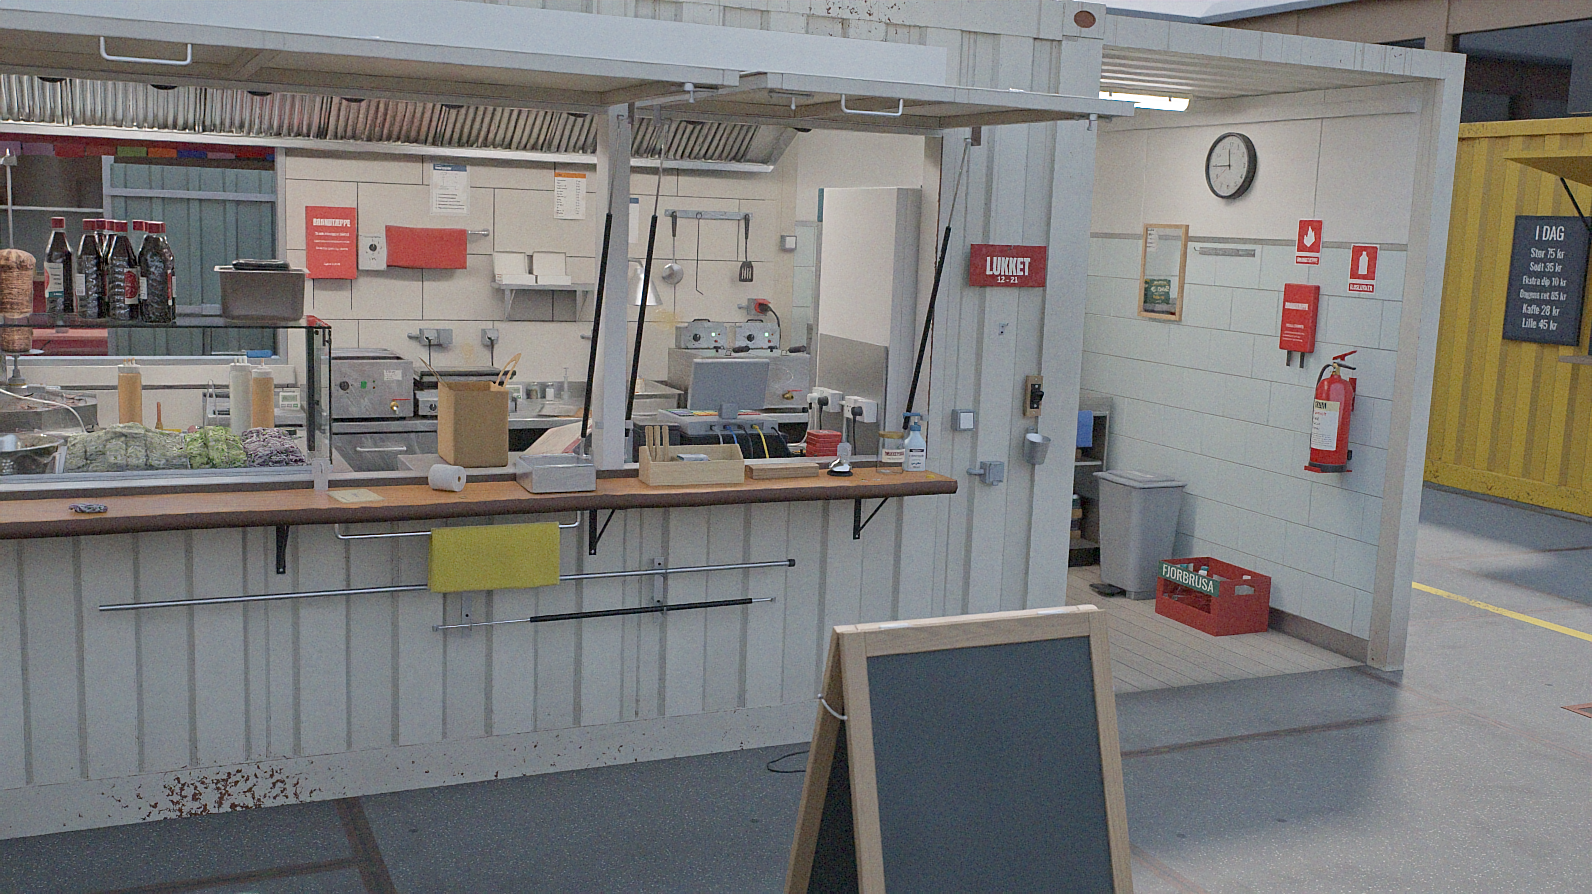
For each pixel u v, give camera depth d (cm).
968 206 497.2
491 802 438.8
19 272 568.4
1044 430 520.8
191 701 417.8
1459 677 604.1
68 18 289.7
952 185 490.7
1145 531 701.9
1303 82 612.3
